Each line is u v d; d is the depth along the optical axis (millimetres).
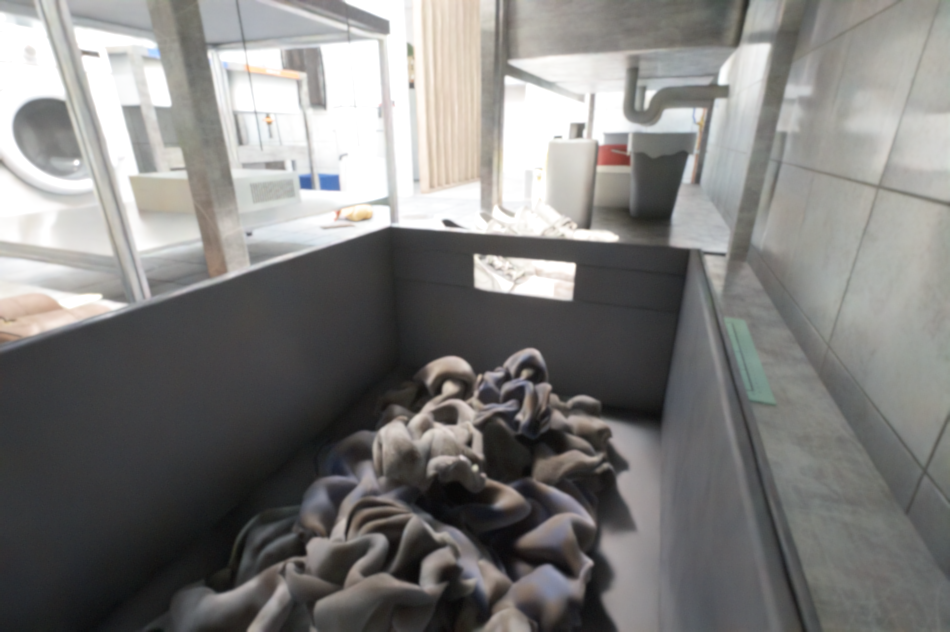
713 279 860
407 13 8728
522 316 453
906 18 515
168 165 2235
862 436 475
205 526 310
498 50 1040
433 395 427
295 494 340
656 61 1143
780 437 414
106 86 1997
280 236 2175
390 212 1834
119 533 257
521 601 237
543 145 3028
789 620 89
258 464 347
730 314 694
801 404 464
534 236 421
